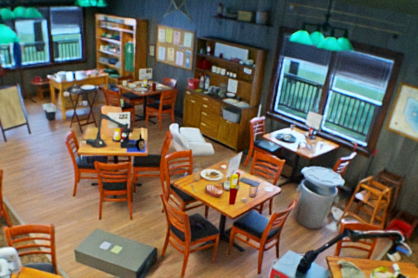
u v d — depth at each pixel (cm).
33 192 499.8
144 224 458.7
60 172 555.7
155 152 646.4
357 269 299.2
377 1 440.0
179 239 370.4
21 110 651.9
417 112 455.1
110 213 472.7
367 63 481.3
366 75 487.4
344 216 489.7
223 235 441.5
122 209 483.1
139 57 822.2
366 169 541.4
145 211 483.8
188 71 753.2
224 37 653.3
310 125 563.2
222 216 426.8
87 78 740.3
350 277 288.3
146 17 789.4
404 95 460.3
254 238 387.3
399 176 491.6
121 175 427.3
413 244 471.0
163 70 809.9
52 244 306.7
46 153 609.6
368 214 529.0
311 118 558.6
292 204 368.7
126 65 856.0
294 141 548.3
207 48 690.9
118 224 453.8
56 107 758.2
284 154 648.3
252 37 609.4
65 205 479.2
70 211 468.4
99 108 835.5
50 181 529.7
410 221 504.1
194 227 381.5
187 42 723.8
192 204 508.8
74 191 495.1
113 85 938.1
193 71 742.6
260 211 455.1
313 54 536.3
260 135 673.7
